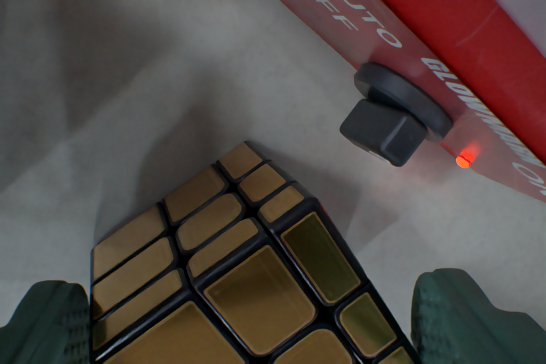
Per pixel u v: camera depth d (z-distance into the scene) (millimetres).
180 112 155
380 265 193
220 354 117
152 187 160
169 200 155
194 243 125
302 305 119
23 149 146
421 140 132
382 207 185
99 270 142
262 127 164
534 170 126
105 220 159
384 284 196
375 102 144
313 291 119
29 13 137
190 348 114
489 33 97
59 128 147
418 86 128
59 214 154
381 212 186
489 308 116
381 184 182
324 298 120
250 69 158
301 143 169
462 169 190
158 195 161
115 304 122
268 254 113
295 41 159
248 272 113
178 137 158
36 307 116
